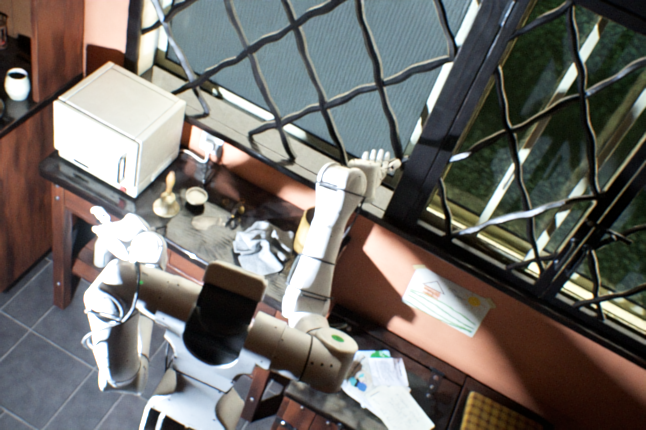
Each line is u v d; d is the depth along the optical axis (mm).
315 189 2355
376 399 2435
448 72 1930
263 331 1431
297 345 1432
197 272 2346
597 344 2274
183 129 2526
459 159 2074
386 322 2649
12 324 2794
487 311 2395
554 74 1879
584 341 2290
